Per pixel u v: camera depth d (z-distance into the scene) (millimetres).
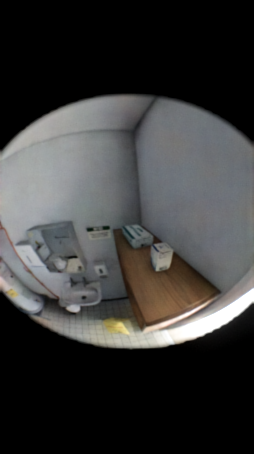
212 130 119
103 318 910
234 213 174
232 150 111
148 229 795
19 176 511
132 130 620
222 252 213
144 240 539
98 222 856
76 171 672
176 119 196
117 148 674
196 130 166
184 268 342
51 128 326
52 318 634
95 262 951
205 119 104
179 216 410
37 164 538
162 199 520
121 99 180
